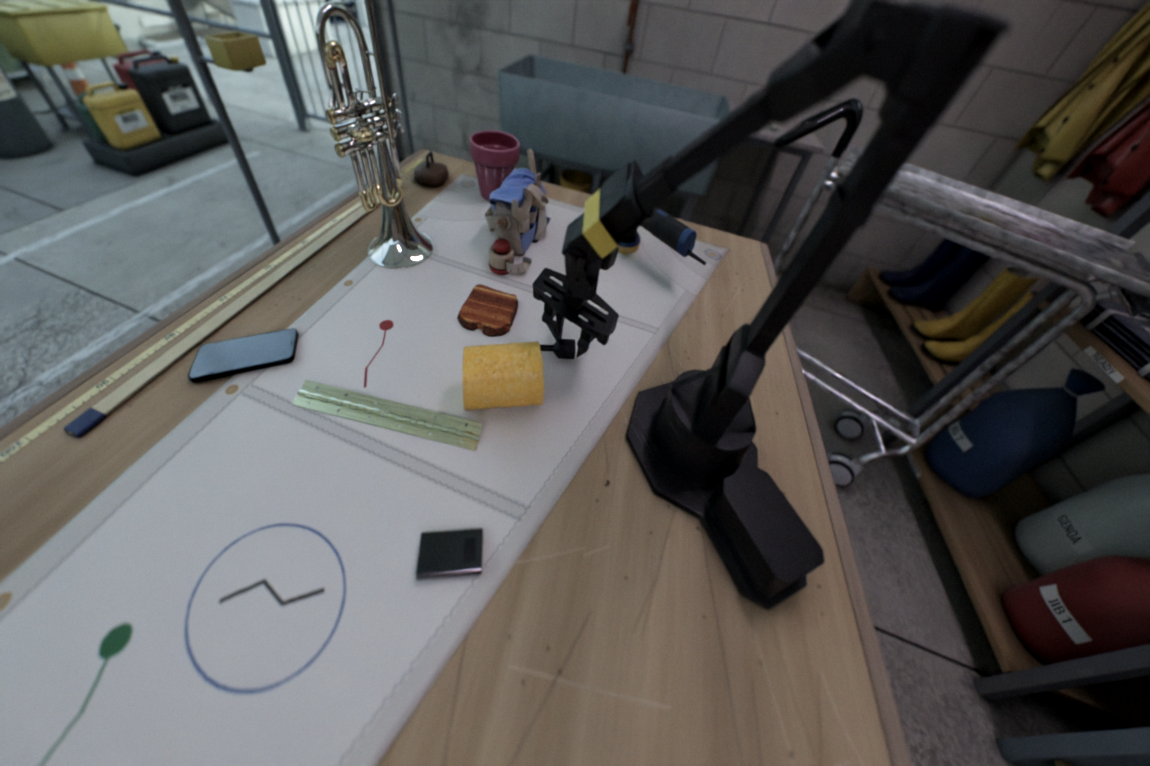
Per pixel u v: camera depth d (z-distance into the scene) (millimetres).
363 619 373
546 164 2671
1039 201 1679
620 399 595
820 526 488
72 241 2003
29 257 1885
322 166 2908
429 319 672
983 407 1297
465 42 2387
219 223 2254
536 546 436
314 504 441
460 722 331
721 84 2068
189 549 397
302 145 3134
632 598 411
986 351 1280
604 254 439
